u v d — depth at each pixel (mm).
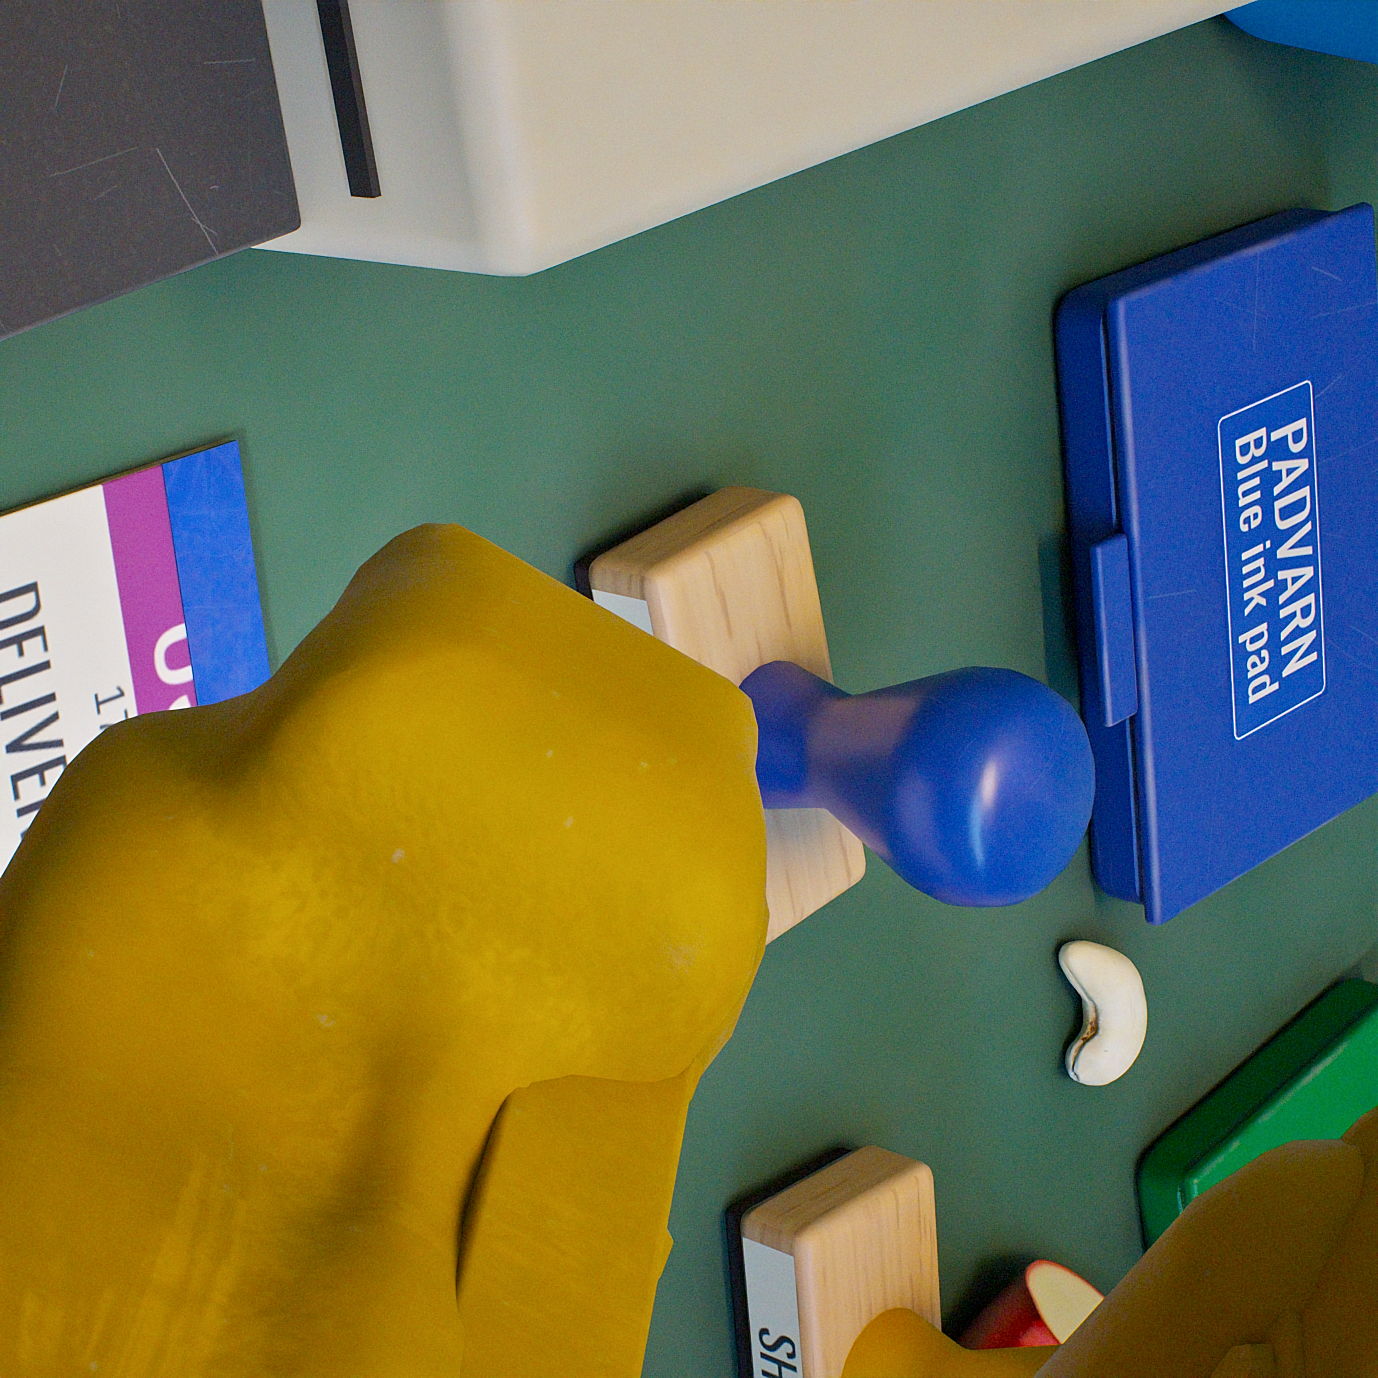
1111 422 527
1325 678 577
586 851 89
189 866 89
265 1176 83
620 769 90
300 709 88
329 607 431
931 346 509
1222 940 598
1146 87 537
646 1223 87
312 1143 85
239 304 412
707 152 361
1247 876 600
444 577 93
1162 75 540
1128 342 518
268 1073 86
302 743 88
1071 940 564
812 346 490
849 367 496
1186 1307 104
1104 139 531
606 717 90
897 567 513
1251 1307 102
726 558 455
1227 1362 101
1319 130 576
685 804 90
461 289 438
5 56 335
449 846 88
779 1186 516
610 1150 88
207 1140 83
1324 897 621
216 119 356
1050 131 521
